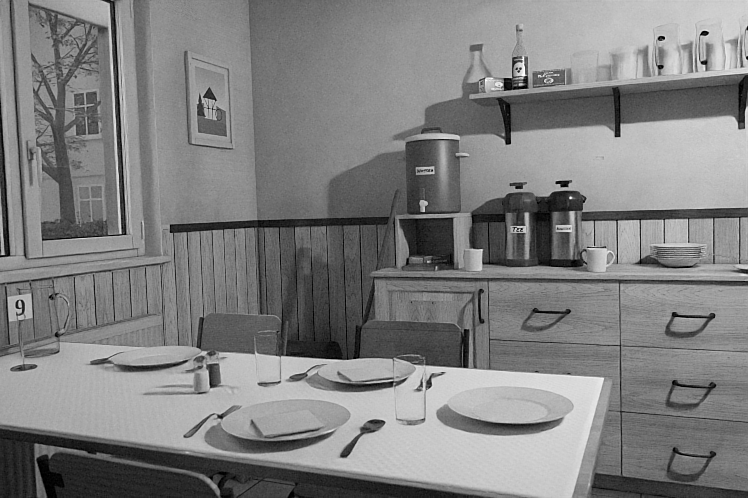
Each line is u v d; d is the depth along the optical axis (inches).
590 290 104.17
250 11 144.90
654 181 115.91
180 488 35.49
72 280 100.40
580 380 62.34
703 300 98.10
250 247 144.98
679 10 112.77
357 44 135.75
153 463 75.00
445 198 120.18
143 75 117.81
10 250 96.04
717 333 97.65
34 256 97.61
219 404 58.14
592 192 119.97
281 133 143.83
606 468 104.90
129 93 115.64
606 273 103.41
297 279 144.53
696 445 99.68
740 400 97.04
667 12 113.49
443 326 78.02
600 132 118.83
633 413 102.85
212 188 132.54
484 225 127.97
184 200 124.57
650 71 115.08
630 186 117.45
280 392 61.40
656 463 102.00
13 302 73.38
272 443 47.94
